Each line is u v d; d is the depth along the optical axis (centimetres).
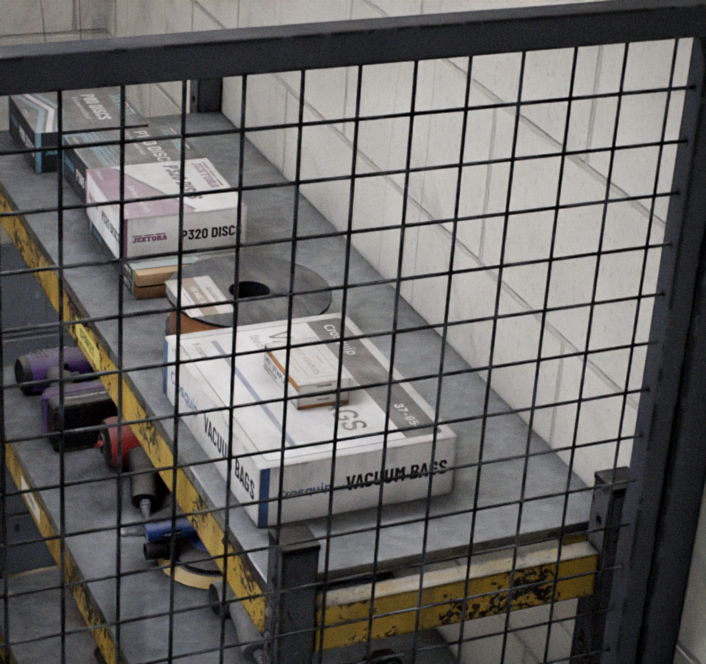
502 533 198.7
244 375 210.7
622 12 160.1
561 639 220.0
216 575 256.9
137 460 275.6
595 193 199.9
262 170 280.7
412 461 200.9
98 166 262.2
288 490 196.1
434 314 240.0
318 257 255.4
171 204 243.5
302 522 198.2
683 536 189.7
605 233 199.1
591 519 200.8
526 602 198.6
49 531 272.1
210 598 250.5
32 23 348.8
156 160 265.4
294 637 187.5
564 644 219.4
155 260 243.0
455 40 154.9
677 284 175.7
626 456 201.1
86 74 143.5
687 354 179.9
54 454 283.7
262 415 203.1
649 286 192.6
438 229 235.8
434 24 153.6
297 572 184.0
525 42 157.6
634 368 197.3
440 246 235.9
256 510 196.1
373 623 191.5
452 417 219.5
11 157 279.2
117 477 162.1
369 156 252.1
